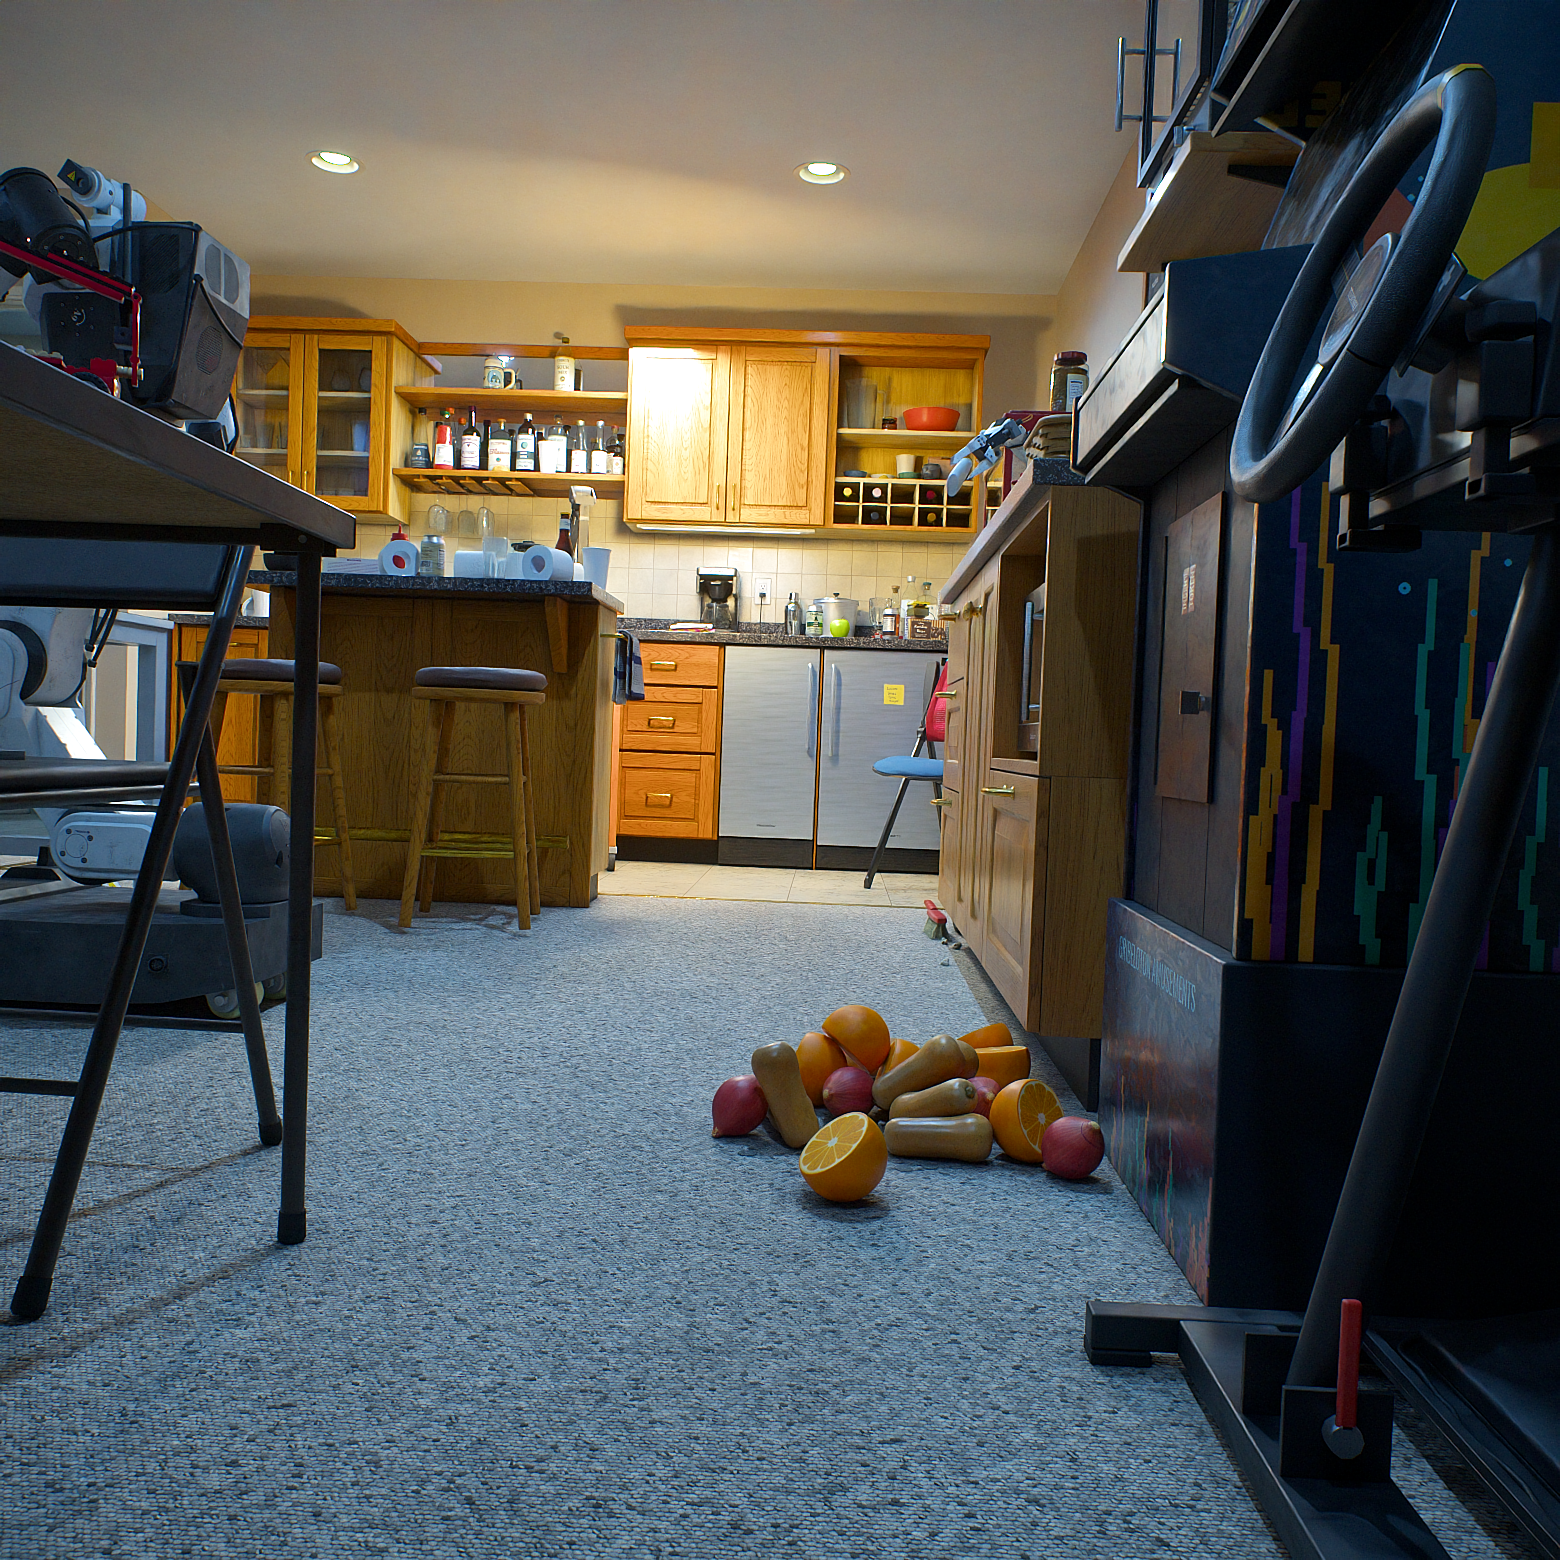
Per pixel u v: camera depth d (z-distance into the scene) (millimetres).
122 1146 1541
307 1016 1271
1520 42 1165
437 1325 1111
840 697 5122
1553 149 1167
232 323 2338
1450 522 977
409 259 5507
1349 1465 846
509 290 5724
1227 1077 1191
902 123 4136
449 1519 839
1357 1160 880
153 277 2196
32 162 4678
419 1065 1961
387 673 3795
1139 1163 1468
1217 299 1182
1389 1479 846
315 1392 992
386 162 4567
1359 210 931
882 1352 1092
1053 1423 988
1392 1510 816
